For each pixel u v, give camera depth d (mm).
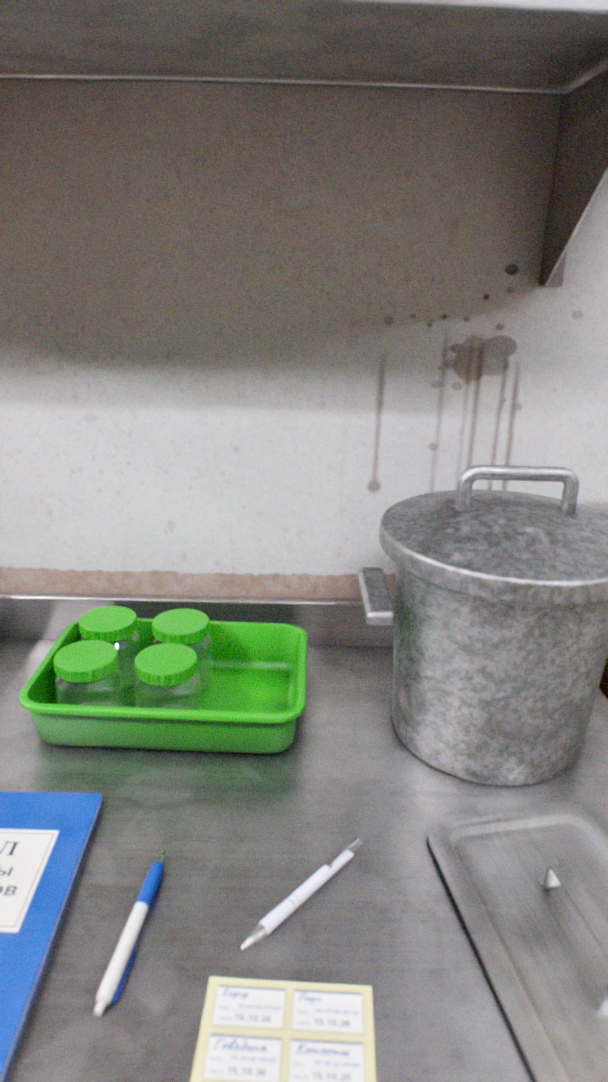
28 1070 423
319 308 788
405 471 856
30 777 670
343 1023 456
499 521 646
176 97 712
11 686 810
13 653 878
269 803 647
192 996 472
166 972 488
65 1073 423
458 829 614
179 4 502
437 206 751
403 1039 449
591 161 639
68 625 834
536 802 656
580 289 783
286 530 882
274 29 553
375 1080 424
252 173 738
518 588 572
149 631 853
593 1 469
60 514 871
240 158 733
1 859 564
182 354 804
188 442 841
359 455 848
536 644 609
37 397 820
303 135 726
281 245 764
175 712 680
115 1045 440
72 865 561
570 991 480
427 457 850
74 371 810
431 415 832
